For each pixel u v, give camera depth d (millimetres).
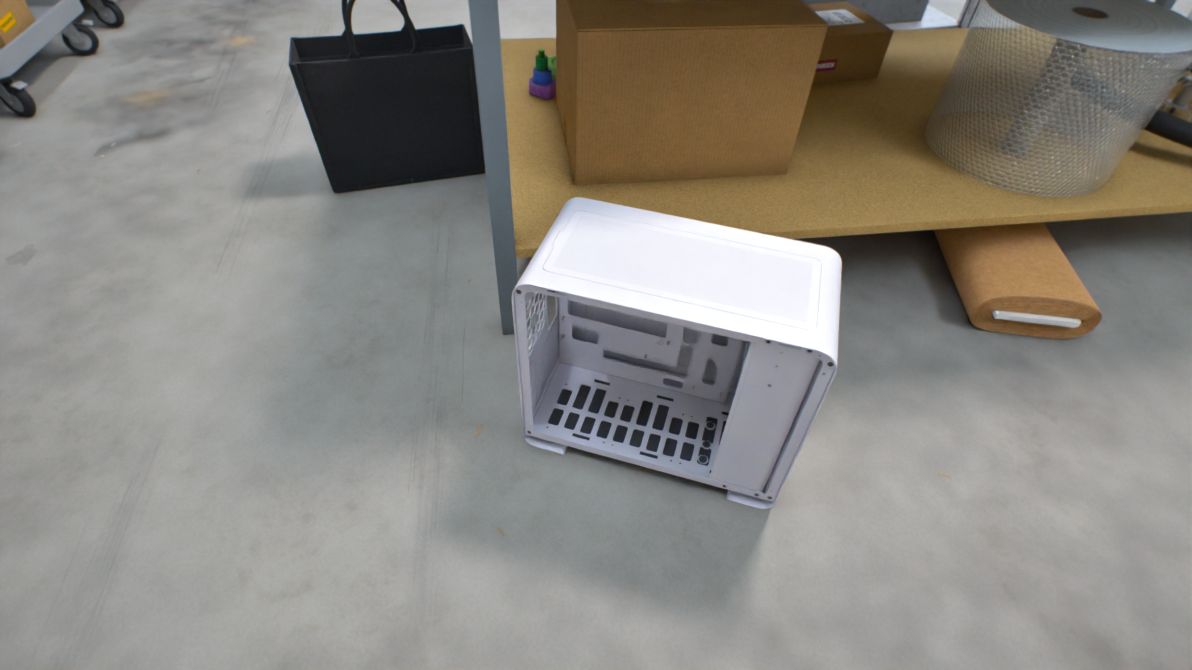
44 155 1723
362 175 1634
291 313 1332
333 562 962
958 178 1391
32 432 1103
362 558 968
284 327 1303
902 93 1684
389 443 1116
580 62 1129
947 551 1013
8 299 1330
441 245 1510
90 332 1273
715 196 1304
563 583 954
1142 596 973
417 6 2611
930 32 2006
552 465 1097
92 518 996
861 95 1666
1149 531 1051
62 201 1579
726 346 1075
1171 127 1427
